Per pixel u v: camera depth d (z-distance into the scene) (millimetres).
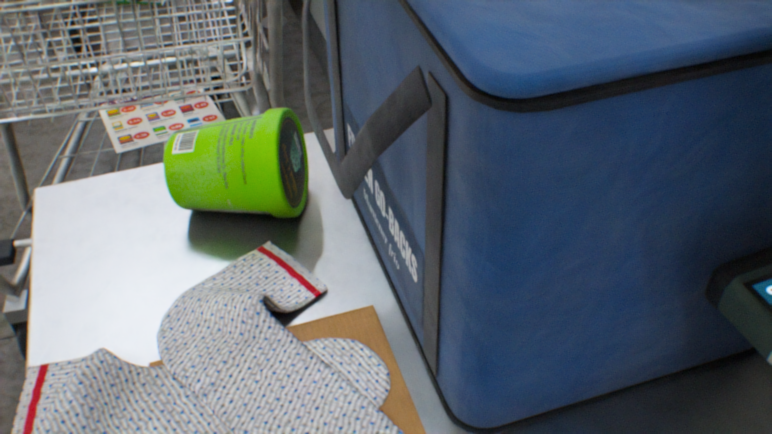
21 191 1628
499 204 384
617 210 410
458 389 505
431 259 481
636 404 538
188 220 695
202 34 2782
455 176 407
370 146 446
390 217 570
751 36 356
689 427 524
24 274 1608
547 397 517
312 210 702
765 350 414
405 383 551
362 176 469
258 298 575
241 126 650
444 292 476
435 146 419
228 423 520
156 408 534
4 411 1579
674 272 469
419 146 458
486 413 508
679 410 534
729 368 560
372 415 523
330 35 632
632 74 346
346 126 656
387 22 464
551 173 375
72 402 521
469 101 360
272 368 552
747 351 564
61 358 579
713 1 380
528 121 349
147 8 2947
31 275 647
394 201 546
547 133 357
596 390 532
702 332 527
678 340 523
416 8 394
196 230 685
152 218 698
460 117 376
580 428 525
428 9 382
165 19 2876
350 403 529
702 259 471
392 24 455
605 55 343
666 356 532
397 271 589
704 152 404
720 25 361
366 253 658
